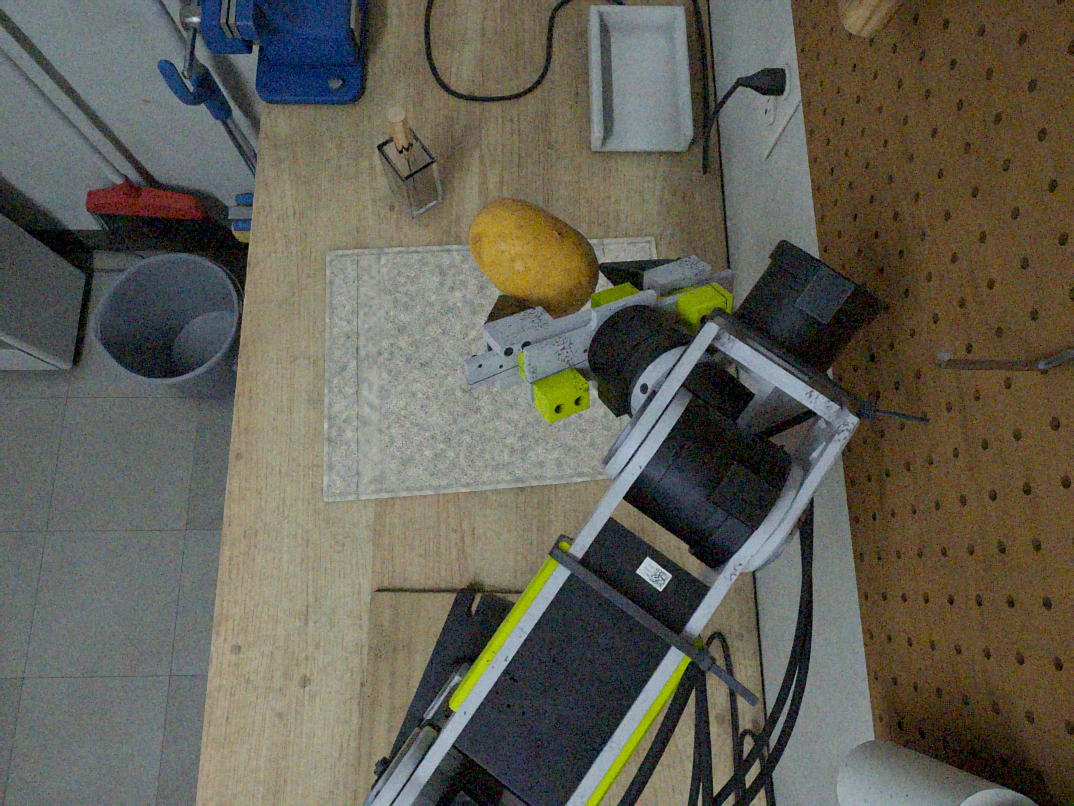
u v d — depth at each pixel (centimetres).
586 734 30.9
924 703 43.7
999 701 36.9
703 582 33.2
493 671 31.3
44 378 176.0
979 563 38.4
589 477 82.4
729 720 76.8
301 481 81.9
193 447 172.7
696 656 30.3
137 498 169.5
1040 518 34.0
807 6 60.7
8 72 111.2
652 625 30.7
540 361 46.0
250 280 87.7
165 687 159.7
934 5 42.5
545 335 46.4
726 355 39.3
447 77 95.2
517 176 91.9
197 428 173.8
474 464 82.5
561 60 96.2
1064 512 32.5
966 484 39.5
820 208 58.2
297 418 83.7
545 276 52.6
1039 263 34.0
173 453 172.2
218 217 169.5
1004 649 36.5
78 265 181.7
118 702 158.7
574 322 47.1
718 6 95.5
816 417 37.1
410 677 76.0
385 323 86.3
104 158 135.1
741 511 29.9
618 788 75.0
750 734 74.9
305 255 88.6
